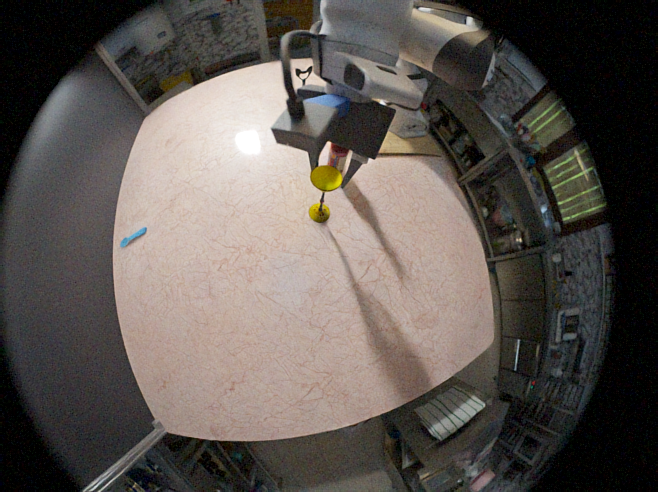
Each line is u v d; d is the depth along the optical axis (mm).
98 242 334
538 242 763
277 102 457
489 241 1194
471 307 396
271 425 369
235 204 418
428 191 426
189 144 441
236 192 421
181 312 394
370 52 63
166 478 299
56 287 146
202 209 417
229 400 375
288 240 410
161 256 407
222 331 391
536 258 627
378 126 152
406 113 342
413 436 622
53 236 131
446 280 403
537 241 776
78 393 121
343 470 1138
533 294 693
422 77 200
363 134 172
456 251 410
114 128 288
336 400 377
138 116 418
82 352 196
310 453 1171
